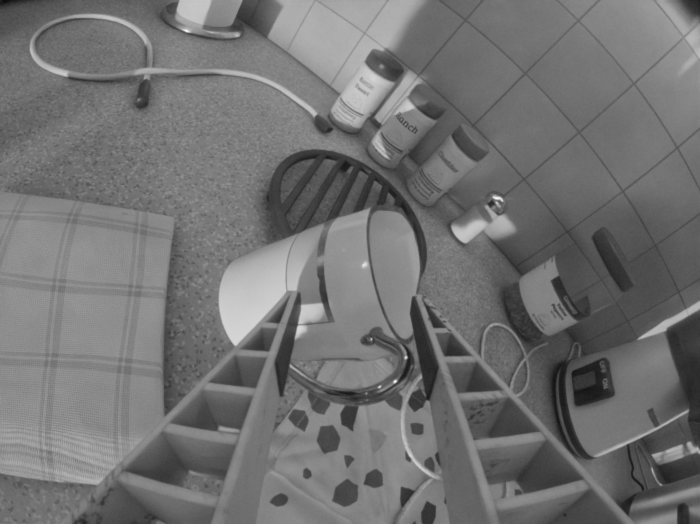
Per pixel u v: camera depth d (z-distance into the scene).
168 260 0.194
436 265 0.378
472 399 0.071
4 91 0.171
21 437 0.094
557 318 0.356
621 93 0.292
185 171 0.255
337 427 0.212
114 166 0.216
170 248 0.200
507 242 0.490
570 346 0.489
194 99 0.306
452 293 0.367
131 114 0.250
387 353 0.139
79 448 0.111
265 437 0.071
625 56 0.263
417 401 0.260
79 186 0.191
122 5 0.330
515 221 0.465
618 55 0.268
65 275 0.147
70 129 0.204
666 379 0.251
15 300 0.121
